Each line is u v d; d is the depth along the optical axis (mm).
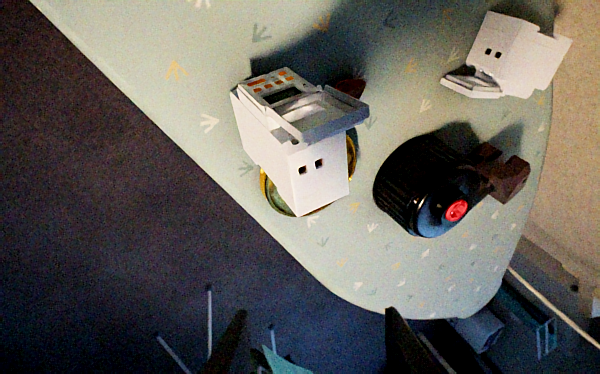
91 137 1087
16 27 875
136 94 231
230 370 92
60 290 1300
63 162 1087
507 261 628
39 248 1187
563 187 598
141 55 220
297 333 2116
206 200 1378
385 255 447
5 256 1149
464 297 622
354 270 434
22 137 1003
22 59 913
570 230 666
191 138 261
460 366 2811
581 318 1692
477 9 314
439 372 84
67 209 1165
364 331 2463
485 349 2595
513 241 596
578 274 752
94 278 1338
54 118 1017
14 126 981
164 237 1381
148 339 1618
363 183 364
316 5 251
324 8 255
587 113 454
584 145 495
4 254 1145
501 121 412
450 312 628
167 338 1667
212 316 1723
